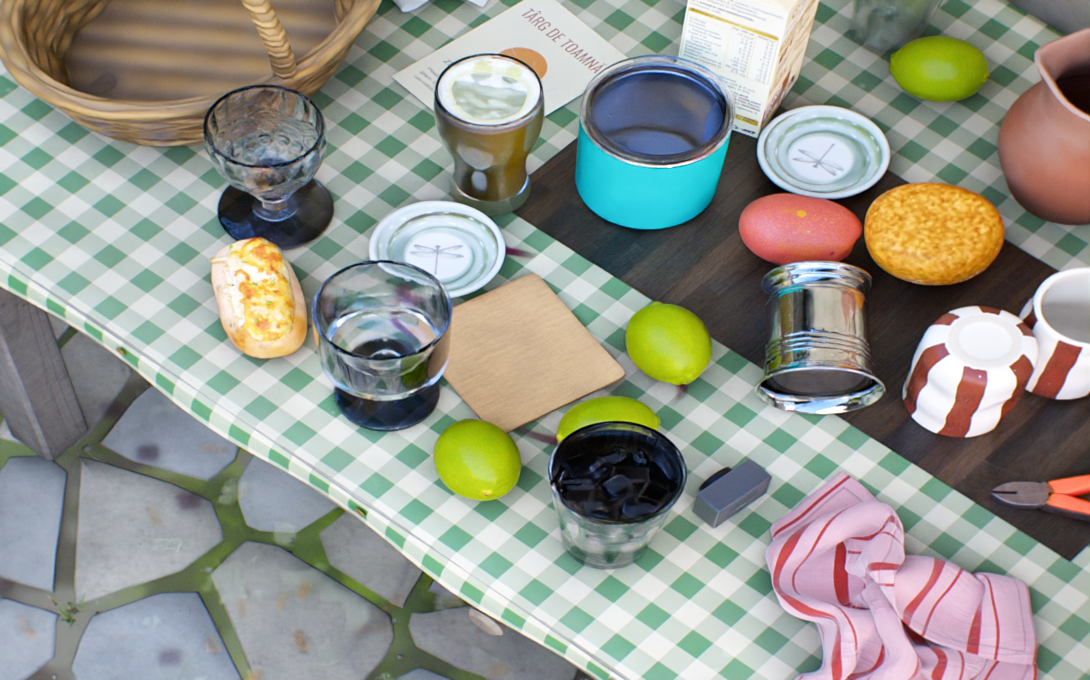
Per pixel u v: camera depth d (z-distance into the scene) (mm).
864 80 2149
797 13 1968
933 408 1955
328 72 2084
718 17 1975
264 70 2123
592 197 2054
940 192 2024
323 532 2744
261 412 1991
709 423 1998
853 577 1939
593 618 1920
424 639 2692
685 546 1949
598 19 2170
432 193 2087
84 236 2059
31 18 2065
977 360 1900
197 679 2664
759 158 2083
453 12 2169
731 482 1931
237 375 2006
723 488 1928
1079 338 2031
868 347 1965
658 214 2043
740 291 2052
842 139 2110
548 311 2035
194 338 2020
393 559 2731
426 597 2718
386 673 2678
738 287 2053
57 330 2847
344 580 2724
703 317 2040
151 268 2048
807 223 2018
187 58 2127
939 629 1894
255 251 1981
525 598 1926
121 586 2711
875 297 2052
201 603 2705
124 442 2785
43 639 2681
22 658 2670
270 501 2759
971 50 2096
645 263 2061
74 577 2717
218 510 2758
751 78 2036
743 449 1988
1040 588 1941
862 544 1929
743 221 2029
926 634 1881
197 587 2716
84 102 1994
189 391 2008
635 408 1940
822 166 2098
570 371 2010
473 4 2174
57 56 2108
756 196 2093
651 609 1925
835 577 1939
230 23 2144
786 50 2014
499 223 2076
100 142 2100
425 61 2144
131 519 2745
